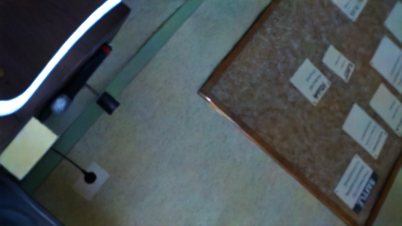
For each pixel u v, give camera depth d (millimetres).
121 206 1886
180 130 2061
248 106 2191
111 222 1855
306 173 2205
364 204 2275
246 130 2143
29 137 1434
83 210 1829
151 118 2030
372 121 2426
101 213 1851
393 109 2501
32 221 1407
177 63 2141
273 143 2186
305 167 2211
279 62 2317
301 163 2210
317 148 2263
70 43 378
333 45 2470
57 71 1441
